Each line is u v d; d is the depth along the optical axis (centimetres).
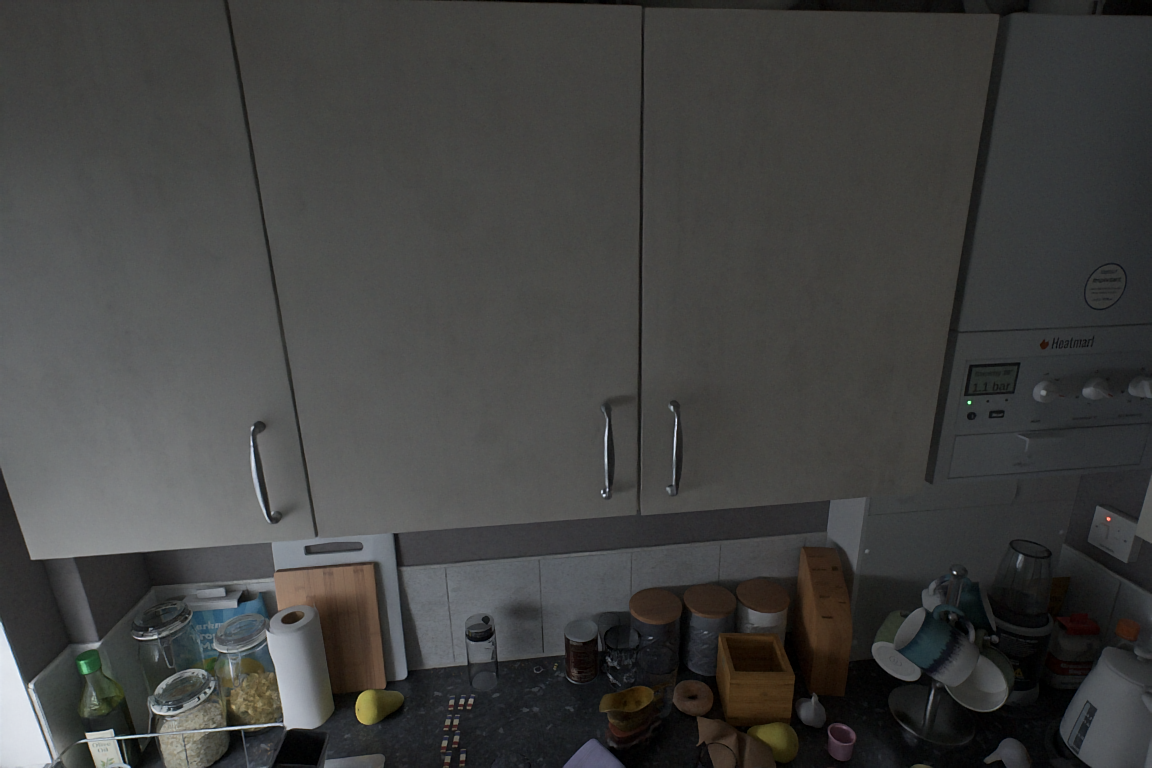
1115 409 105.5
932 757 112.8
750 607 131.4
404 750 116.3
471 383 87.7
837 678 125.9
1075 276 97.1
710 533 137.7
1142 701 99.6
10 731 100.0
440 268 82.5
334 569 125.1
